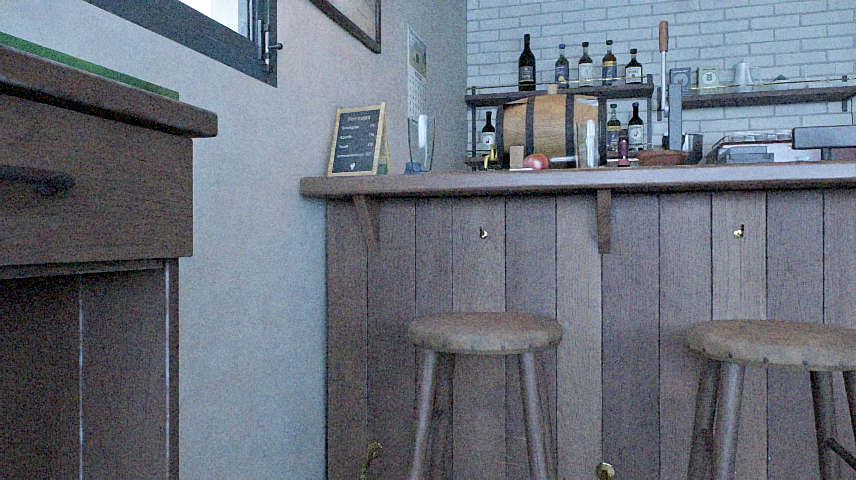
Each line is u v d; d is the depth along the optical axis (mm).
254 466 1495
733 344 1092
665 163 1498
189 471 1261
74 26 991
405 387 1772
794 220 1504
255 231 1502
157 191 605
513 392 1688
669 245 1580
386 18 2410
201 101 1302
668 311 1581
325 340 1877
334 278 1831
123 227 563
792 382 1505
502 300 1696
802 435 1499
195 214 1280
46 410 693
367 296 1807
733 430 1094
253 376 1491
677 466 1575
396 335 1779
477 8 3804
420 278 1760
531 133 1900
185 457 1249
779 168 1369
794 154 2865
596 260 1629
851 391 1058
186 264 1252
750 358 1070
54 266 522
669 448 1580
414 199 1765
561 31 3665
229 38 1411
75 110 527
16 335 705
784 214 1510
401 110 2587
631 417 1605
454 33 3509
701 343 1155
